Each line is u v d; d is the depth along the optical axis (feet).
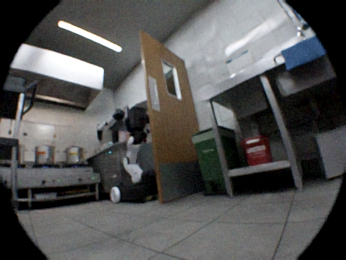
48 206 7.258
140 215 3.292
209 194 4.553
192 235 1.749
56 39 7.693
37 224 2.957
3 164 5.806
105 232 2.280
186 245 1.500
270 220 1.701
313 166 4.031
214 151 4.668
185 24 8.193
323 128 3.926
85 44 8.575
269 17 5.124
